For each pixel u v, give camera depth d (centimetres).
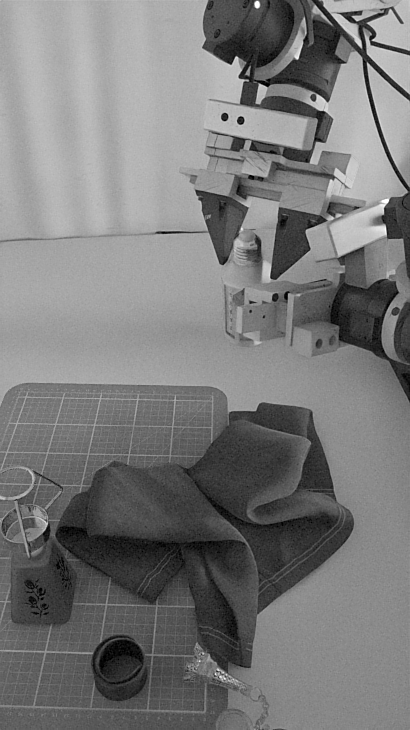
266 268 61.6
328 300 51.0
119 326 101.0
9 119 108.3
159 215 122.4
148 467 73.7
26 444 81.5
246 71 54.7
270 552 69.2
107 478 71.3
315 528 71.6
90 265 114.8
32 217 119.5
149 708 57.2
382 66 108.8
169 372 92.7
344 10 53.8
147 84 107.2
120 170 115.4
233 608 61.7
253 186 60.6
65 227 121.4
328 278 53.0
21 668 59.9
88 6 99.0
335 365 94.1
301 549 69.6
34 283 110.2
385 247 49.4
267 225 125.6
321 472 77.4
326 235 46.1
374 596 66.0
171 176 117.6
